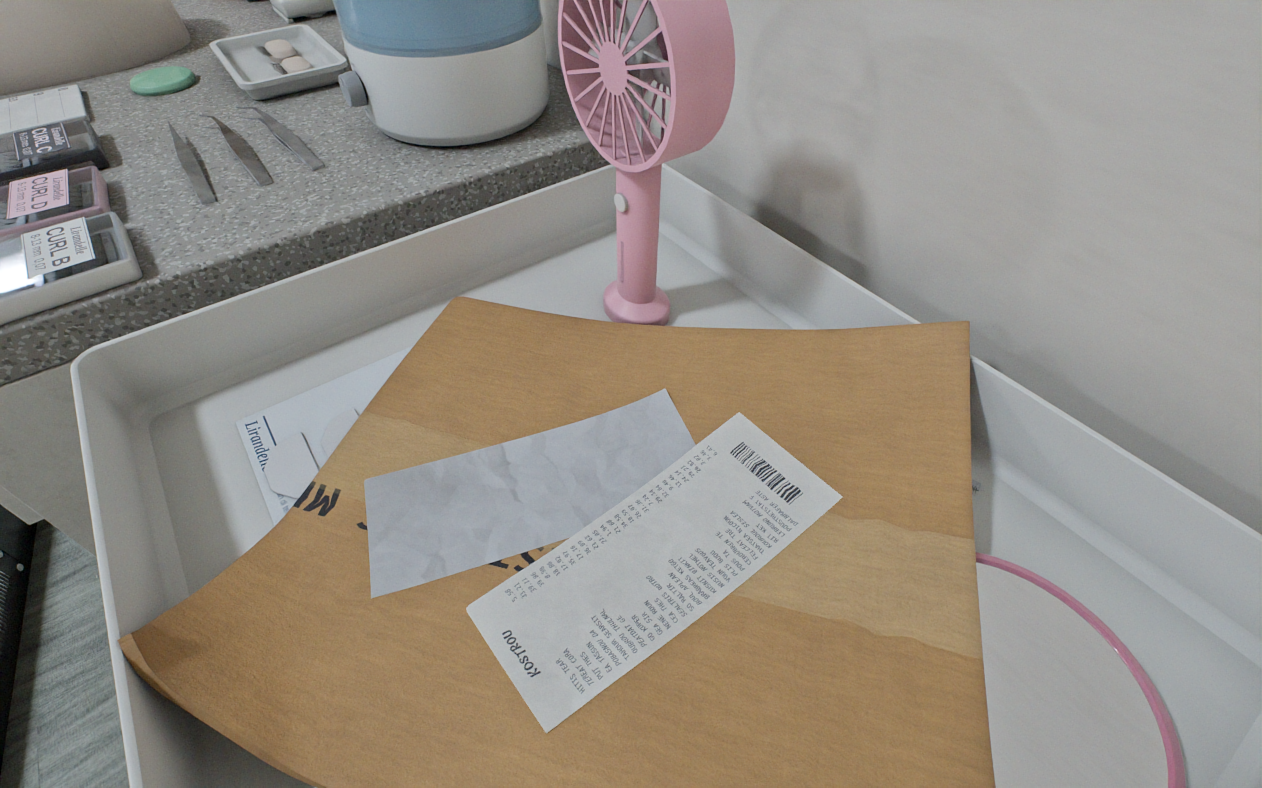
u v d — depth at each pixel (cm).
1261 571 22.6
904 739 20.4
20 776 84.9
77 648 96.7
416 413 31.7
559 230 42.2
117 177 41.0
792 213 38.9
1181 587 25.2
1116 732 21.1
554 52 53.4
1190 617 24.8
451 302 38.2
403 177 40.7
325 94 50.1
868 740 20.3
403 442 30.5
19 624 98.6
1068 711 21.6
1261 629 23.4
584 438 30.5
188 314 31.2
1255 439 24.1
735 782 19.0
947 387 28.3
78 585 103.9
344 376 34.4
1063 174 25.6
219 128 45.7
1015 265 28.8
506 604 24.4
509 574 25.5
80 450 36.3
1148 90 22.2
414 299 38.5
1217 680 23.2
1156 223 23.7
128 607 21.7
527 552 26.3
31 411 33.5
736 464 28.4
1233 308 22.9
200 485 29.6
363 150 43.3
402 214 39.3
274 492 29.2
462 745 20.2
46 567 106.2
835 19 30.8
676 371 32.7
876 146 32.0
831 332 31.9
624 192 31.6
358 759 20.0
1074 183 25.4
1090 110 23.9
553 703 21.1
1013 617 23.9
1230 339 23.4
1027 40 24.5
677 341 34.3
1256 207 21.2
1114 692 22.0
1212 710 22.5
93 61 52.5
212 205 38.4
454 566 25.9
